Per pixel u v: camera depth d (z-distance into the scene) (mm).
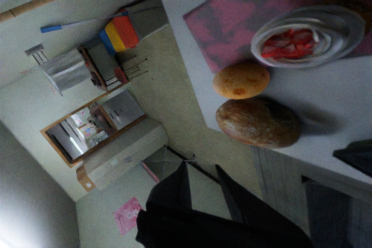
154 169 2663
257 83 178
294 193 350
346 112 155
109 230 2106
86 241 2118
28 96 2262
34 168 2272
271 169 366
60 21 774
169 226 80
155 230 84
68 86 1155
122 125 2966
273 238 68
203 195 1953
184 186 120
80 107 2530
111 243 1953
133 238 1890
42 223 1714
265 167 378
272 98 206
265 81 179
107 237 2038
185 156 2538
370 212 367
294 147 218
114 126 3044
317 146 193
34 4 418
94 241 2070
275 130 191
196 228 74
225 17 196
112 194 2606
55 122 2446
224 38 212
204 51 249
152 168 2702
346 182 253
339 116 161
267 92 207
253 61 198
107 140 2828
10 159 1889
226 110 238
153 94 2235
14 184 1687
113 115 2990
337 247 448
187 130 1989
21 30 642
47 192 2196
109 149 2607
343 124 162
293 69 171
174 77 1591
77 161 2691
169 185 113
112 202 2470
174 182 116
